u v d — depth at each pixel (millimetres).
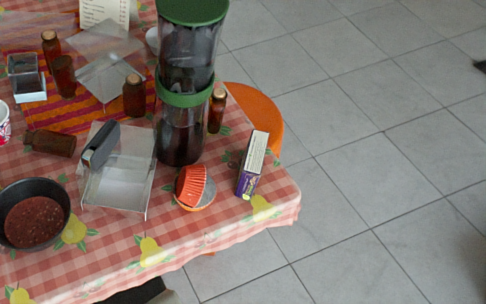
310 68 1950
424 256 1436
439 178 1617
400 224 1502
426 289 1373
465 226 1504
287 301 1339
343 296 1353
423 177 1618
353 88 1881
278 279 1378
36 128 755
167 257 640
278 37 2072
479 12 2196
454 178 1618
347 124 1762
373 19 2161
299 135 1724
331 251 1438
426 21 2156
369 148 1692
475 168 1647
